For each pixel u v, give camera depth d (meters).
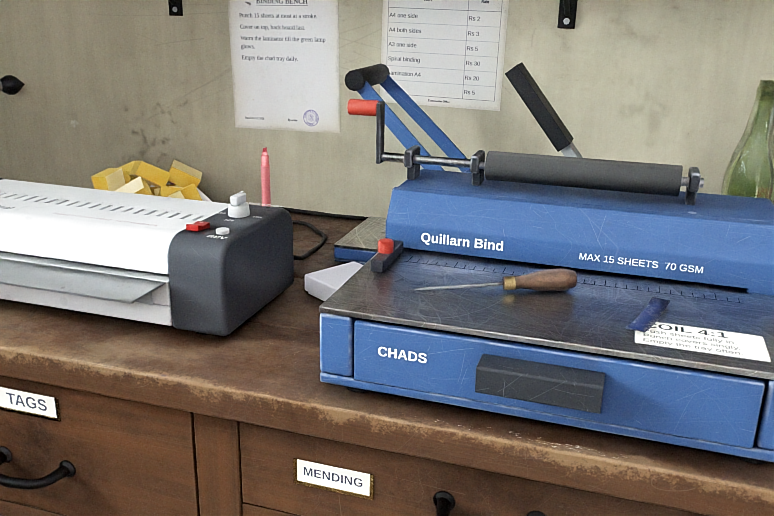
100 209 0.907
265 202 1.058
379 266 0.770
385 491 0.734
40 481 0.828
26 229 0.867
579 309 0.695
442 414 0.688
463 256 0.829
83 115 1.397
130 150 1.388
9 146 1.469
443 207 0.827
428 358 0.669
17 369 0.801
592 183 0.810
